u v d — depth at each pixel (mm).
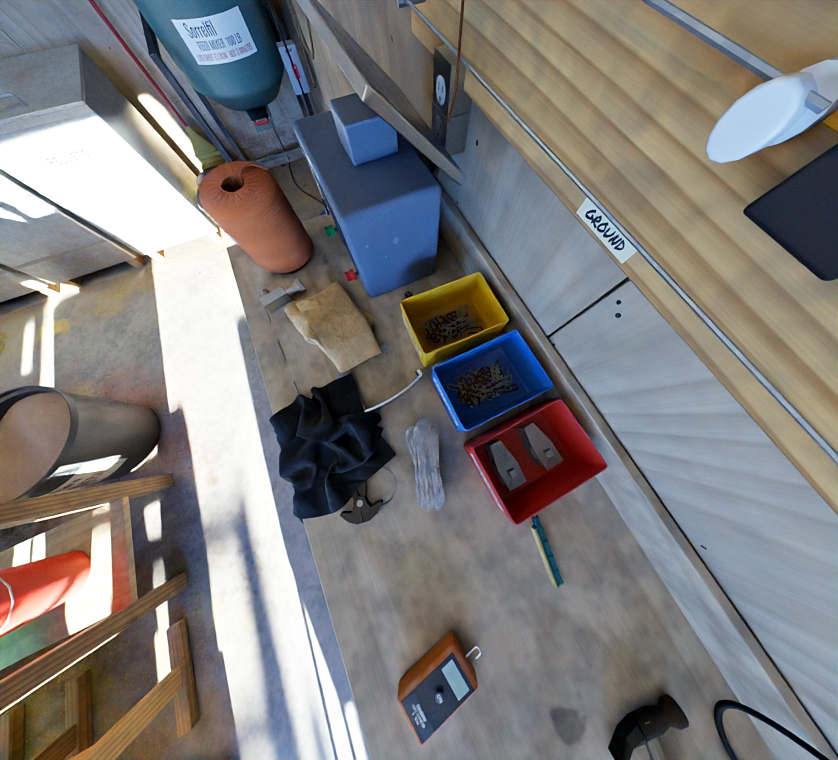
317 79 1224
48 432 969
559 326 373
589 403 373
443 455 433
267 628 1056
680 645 354
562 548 390
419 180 351
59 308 1543
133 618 894
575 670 345
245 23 1020
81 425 985
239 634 1050
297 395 466
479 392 437
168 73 1029
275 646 1038
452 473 424
